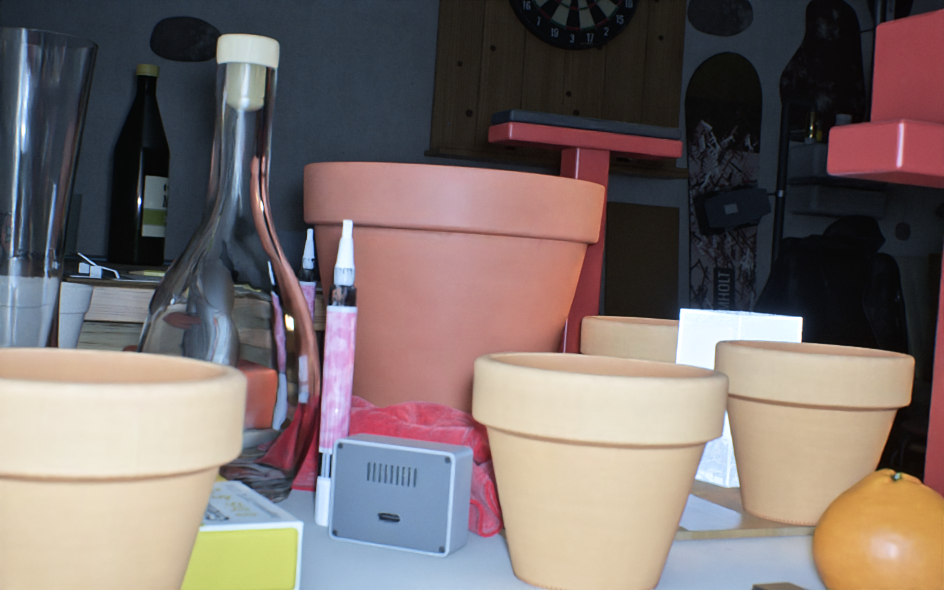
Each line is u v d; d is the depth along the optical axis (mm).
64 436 301
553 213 754
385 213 738
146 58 3341
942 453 538
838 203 3948
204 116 3407
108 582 321
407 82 3615
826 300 3851
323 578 451
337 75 3538
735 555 530
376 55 3577
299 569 427
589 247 942
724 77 3981
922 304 4081
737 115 4016
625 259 3862
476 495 552
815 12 4112
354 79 3556
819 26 4119
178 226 3396
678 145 957
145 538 324
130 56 3325
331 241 779
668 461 442
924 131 485
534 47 3683
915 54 518
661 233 3916
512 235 743
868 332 3821
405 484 500
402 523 501
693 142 3946
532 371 436
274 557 421
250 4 3436
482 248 743
